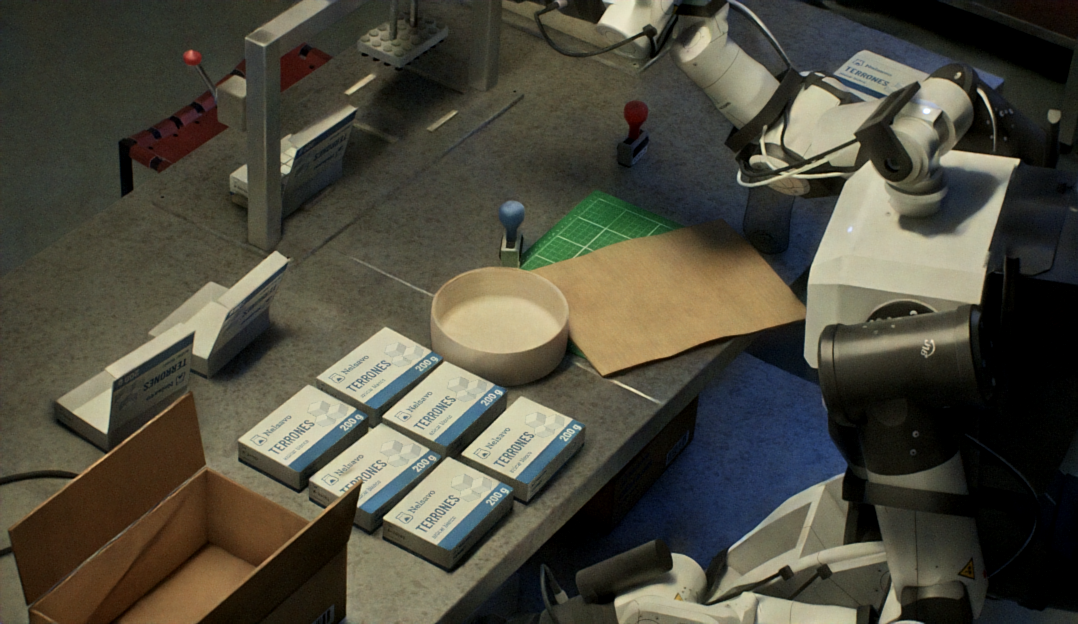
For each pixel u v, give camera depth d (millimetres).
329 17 2878
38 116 4695
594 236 3043
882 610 2467
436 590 2539
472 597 2555
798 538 2808
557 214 3081
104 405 2735
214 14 5028
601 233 3048
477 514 2589
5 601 2488
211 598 2504
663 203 3115
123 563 2444
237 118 2868
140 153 3812
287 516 2469
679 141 3229
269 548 2514
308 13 2849
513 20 3429
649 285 2953
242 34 4974
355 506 2394
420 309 2911
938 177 2407
